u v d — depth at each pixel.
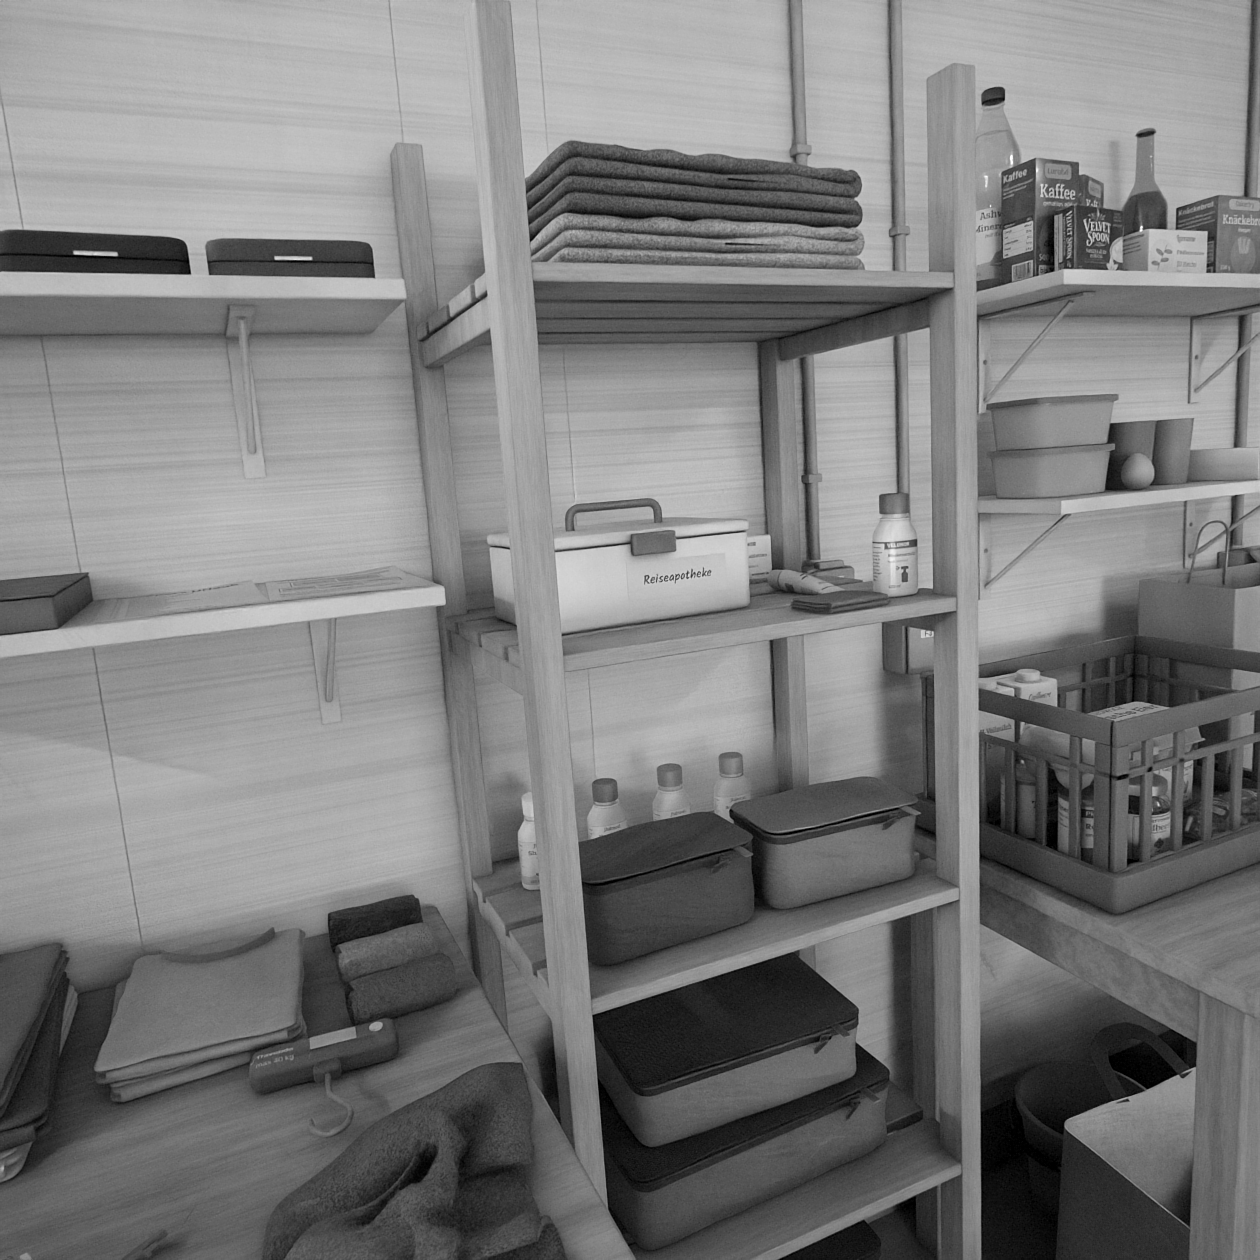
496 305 0.796
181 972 1.010
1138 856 1.140
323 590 0.956
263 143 1.042
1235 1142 1.028
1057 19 1.471
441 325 0.989
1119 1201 1.274
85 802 1.052
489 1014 0.965
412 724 1.193
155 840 1.087
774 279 0.887
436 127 1.114
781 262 0.962
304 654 1.128
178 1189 0.750
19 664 1.009
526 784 1.267
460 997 1.000
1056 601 1.630
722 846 1.003
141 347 1.018
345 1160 0.760
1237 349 1.738
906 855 1.096
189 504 1.057
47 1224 0.723
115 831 1.068
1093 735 1.117
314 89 1.056
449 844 1.234
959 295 0.976
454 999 0.997
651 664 1.322
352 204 1.087
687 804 1.226
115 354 1.009
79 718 1.039
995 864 1.274
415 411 1.146
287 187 1.057
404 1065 0.890
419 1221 0.625
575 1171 0.740
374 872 1.197
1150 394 1.660
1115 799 1.100
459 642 1.111
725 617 0.996
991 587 1.565
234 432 1.066
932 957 1.457
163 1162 0.782
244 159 1.036
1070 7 1.478
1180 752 1.139
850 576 1.370
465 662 1.160
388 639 1.167
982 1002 1.681
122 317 0.912
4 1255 0.695
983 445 1.519
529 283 0.790
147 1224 0.716
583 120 1.185
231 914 1.132
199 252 1.030
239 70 1.023
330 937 1.101
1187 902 1.136
